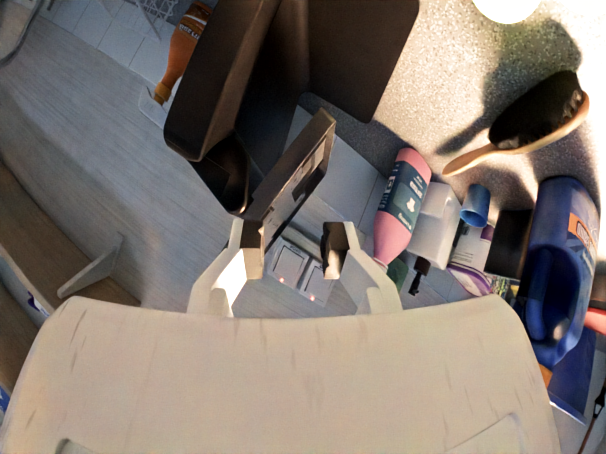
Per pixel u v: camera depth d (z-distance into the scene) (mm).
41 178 389
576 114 95
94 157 432
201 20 333
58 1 337
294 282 515
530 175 222
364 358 55
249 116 218
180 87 160
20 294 375
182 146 158
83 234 434
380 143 454
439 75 225
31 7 303
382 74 272
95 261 376
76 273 353
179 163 485
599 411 268
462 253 431
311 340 58
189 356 51
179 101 159
